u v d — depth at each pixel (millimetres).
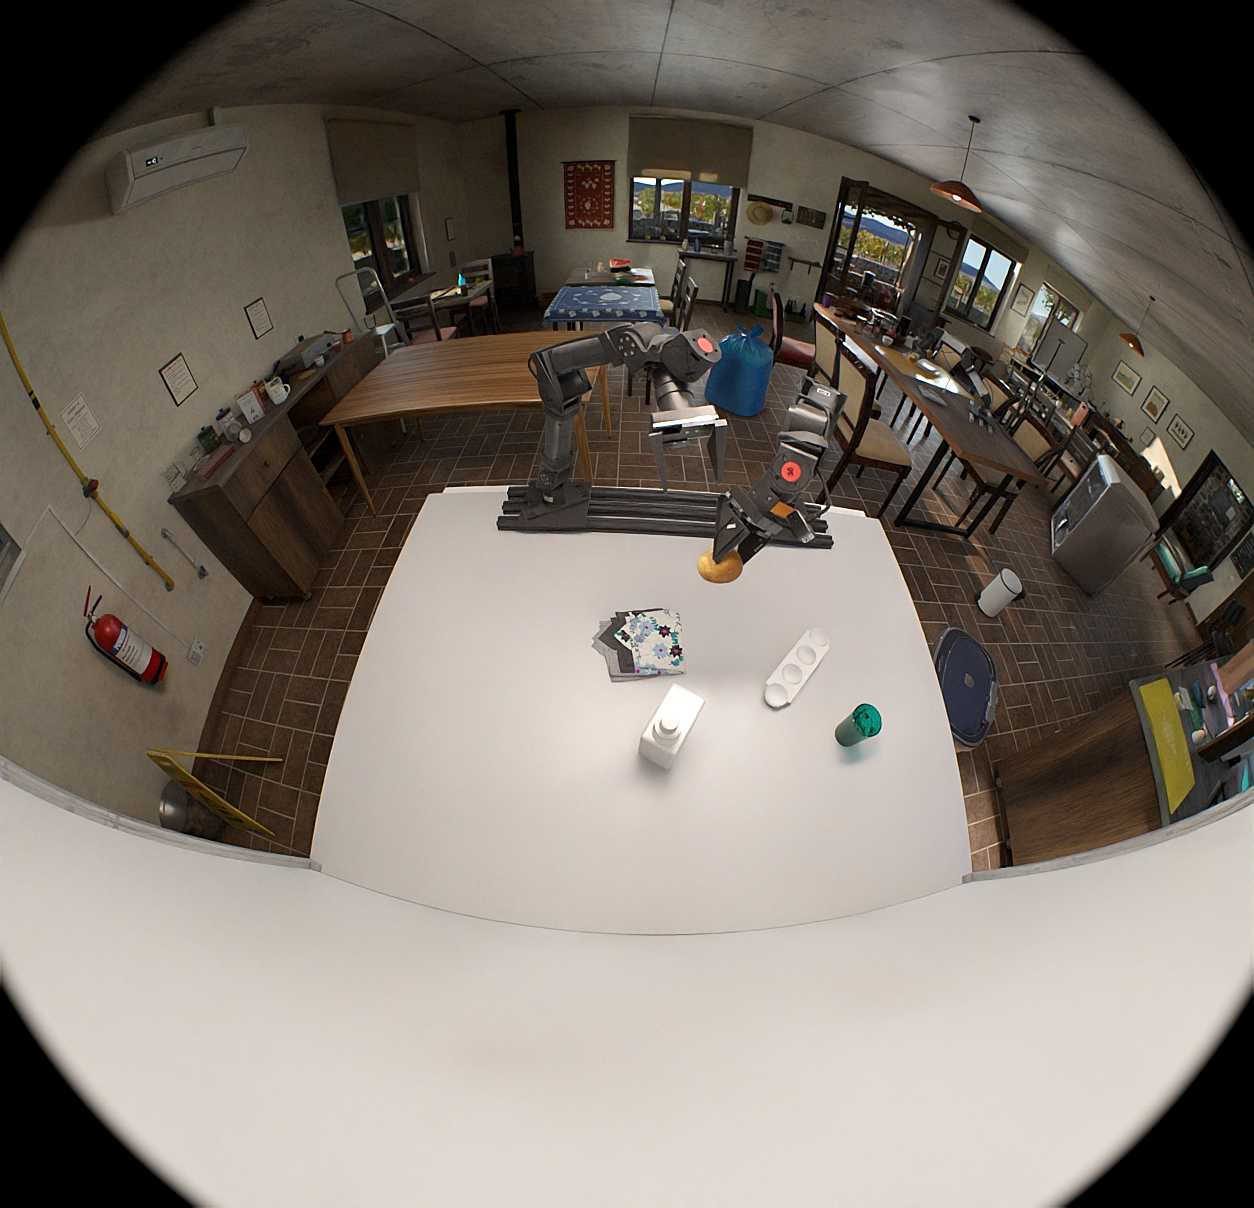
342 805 679
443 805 704
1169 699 581
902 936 371
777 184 2953
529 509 1067
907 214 4457
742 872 656
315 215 1281
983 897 422
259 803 1234
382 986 210
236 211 706
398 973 249
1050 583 2083
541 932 557
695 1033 206
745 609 967
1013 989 125
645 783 749
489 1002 238
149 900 121
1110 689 1587
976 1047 87
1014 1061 56
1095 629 1870
